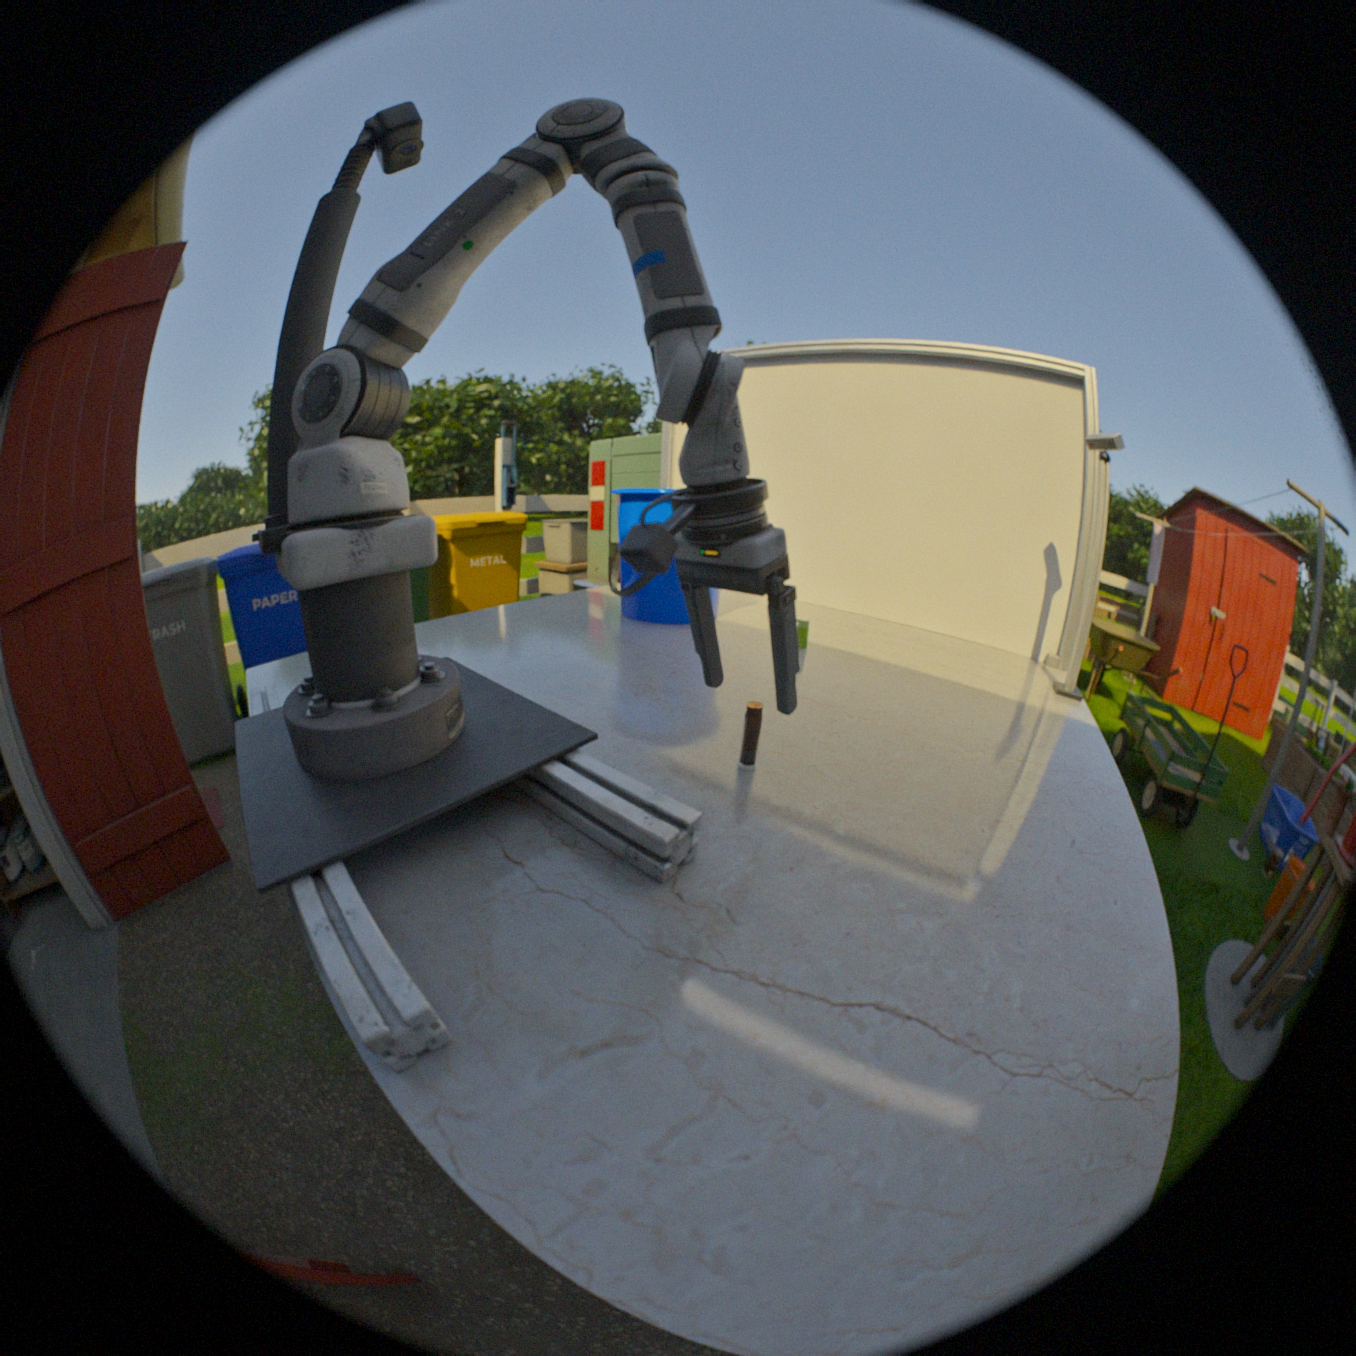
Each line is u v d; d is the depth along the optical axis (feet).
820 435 3.396
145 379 1.226
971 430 2.596
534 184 0.594
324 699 0.941
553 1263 0.177
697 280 0.717
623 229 0.677
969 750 1.492
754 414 3.700
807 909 0.857
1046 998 0.512
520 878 0.913
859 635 2.990
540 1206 0.273
